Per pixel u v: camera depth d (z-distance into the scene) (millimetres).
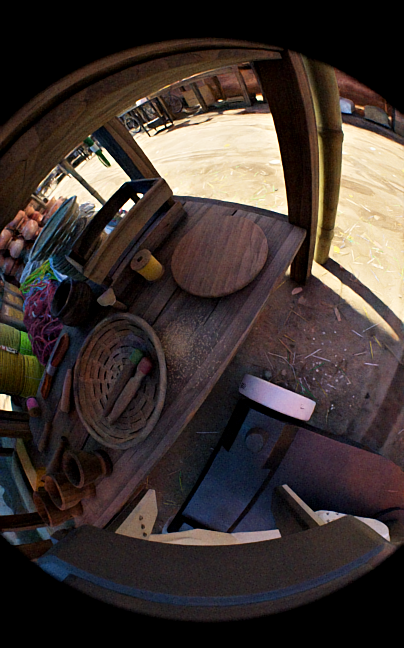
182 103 2320
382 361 447
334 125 168
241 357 628
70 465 326
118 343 471
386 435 371
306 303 597
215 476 368
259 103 1497
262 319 638
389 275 495
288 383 550
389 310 472
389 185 552
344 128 797
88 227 494
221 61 52
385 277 501
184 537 127
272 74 88
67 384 484
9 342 709
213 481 365
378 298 499
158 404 328
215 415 600
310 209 322
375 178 594
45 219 1476
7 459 1210
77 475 320
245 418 371
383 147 608
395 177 540
